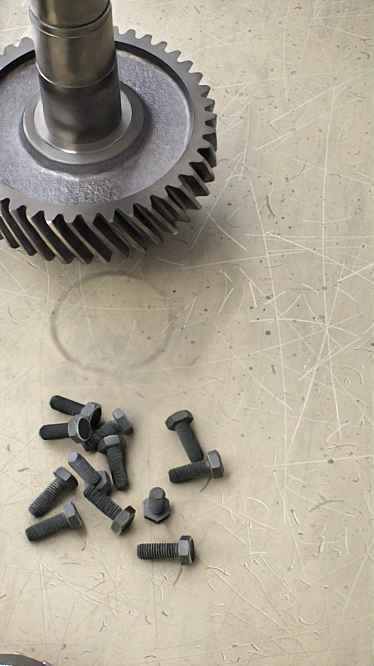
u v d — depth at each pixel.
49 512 0.718
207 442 0.739
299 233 0.814
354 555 0.703
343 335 0.775
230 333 0.777
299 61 0.889
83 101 0.728
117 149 0.754
